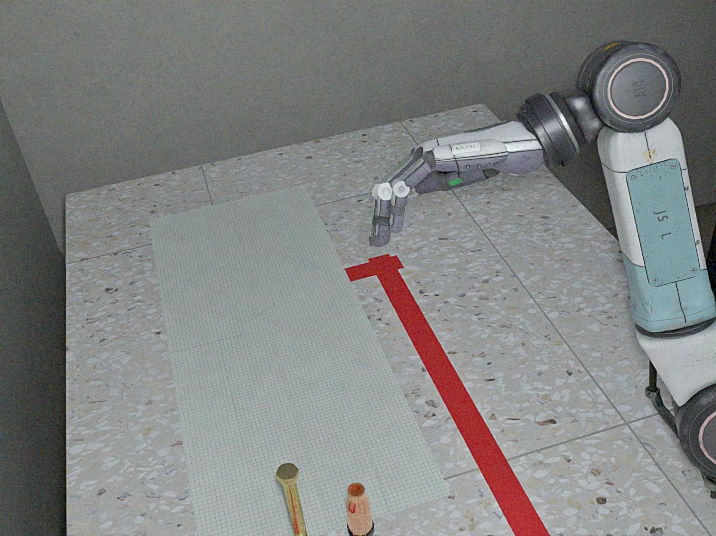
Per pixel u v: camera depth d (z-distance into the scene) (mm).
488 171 694
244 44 1794
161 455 902
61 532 1393
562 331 1006
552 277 1091
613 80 617
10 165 1668
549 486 827
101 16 1674
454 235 1185
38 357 1522
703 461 703
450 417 911
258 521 822
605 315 1023
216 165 1407
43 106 1752
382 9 1835
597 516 795
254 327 1059
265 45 1809
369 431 904
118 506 852
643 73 613
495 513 807
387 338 1023
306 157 1403
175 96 1822
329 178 1341
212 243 1219
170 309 1103
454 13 1890
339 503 831
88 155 1848
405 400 936
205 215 1282
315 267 1151
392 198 660
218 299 1112
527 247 1148
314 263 1159
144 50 1740
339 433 905
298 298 1099
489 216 1216
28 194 1771
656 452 850
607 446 861
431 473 852
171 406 960
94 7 1659
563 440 872
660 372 701
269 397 958
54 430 1511
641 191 648
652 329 687
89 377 1011
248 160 1411
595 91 623
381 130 1457
